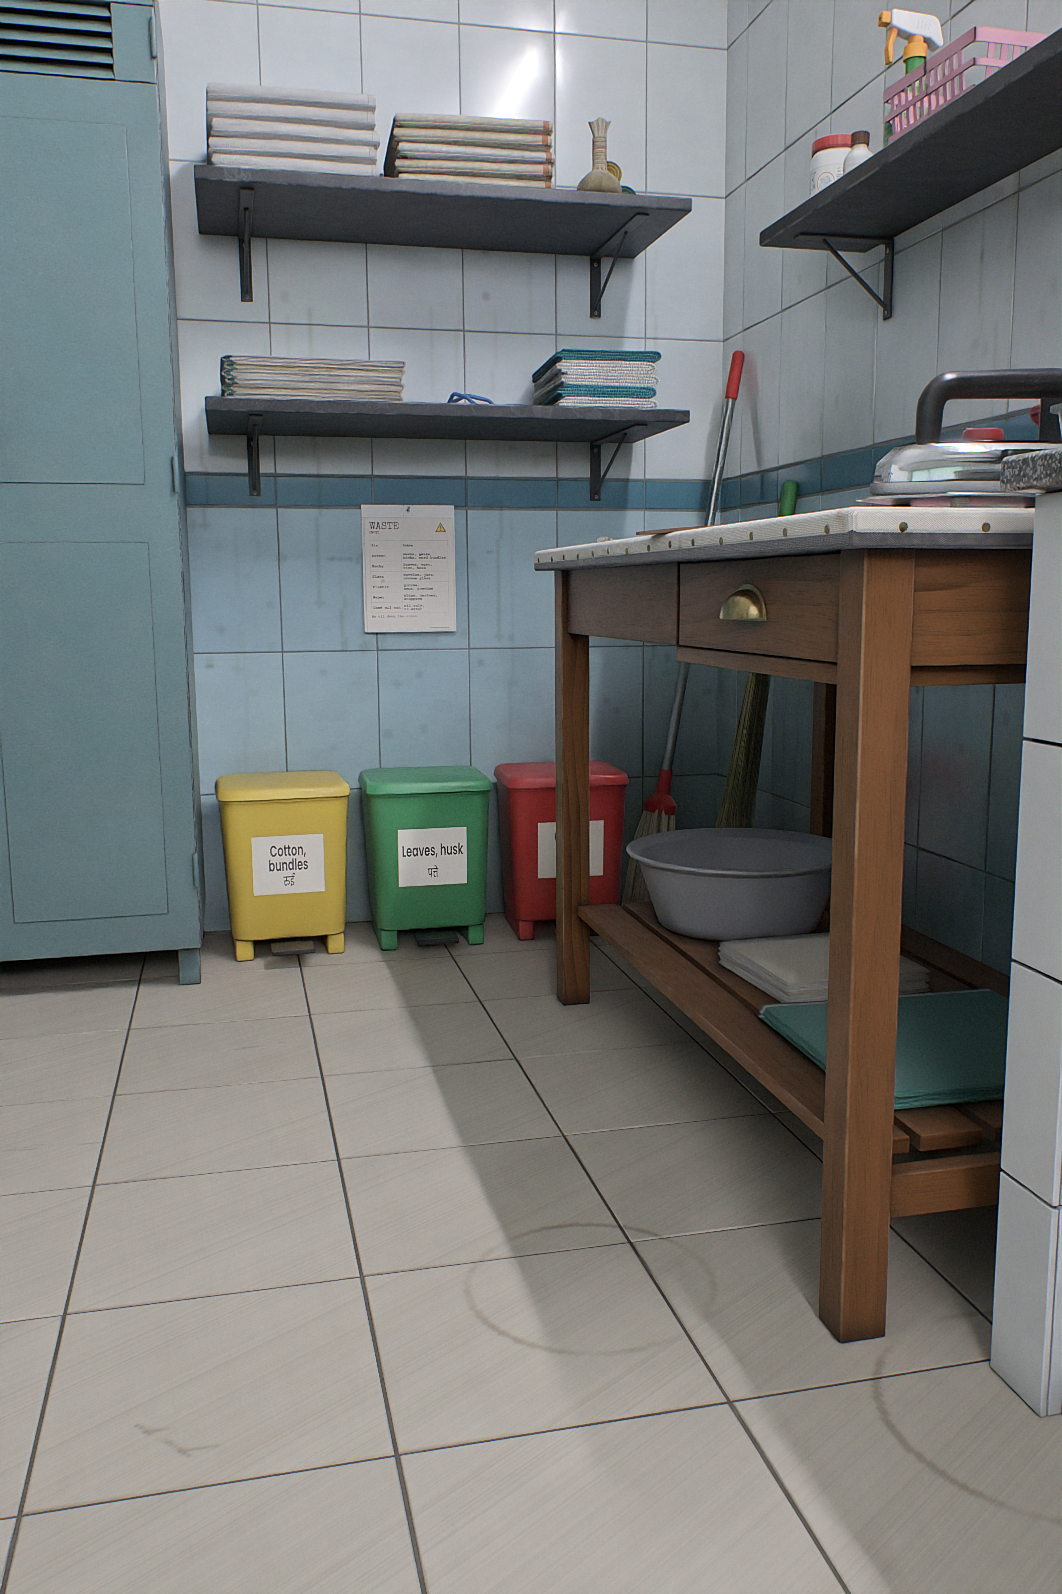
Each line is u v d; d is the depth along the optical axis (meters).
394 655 2.846
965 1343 1.274
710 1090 1.923
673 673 3.005
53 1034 2.187
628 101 2.783
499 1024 2.222
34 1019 2.265
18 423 2.211
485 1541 1.012
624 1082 1.956
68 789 2.321
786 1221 1.525
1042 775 1.111
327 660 2.813
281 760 2.823
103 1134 1.782
